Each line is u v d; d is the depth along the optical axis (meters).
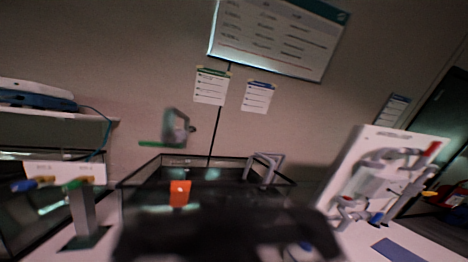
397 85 0.717
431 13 0.598
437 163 1.156
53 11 0.357
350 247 0.408
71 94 0.379
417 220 1.440
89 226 0.321
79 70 0.415
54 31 0.372
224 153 0.646
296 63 0.542
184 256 0.072
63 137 0.474
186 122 0.333
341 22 0.519
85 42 0.393
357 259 0.369
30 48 0.374
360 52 0.596
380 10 0.544
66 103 0.356
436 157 1.112
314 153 0.779
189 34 0.439
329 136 0.753
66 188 0.226
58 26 0.370
